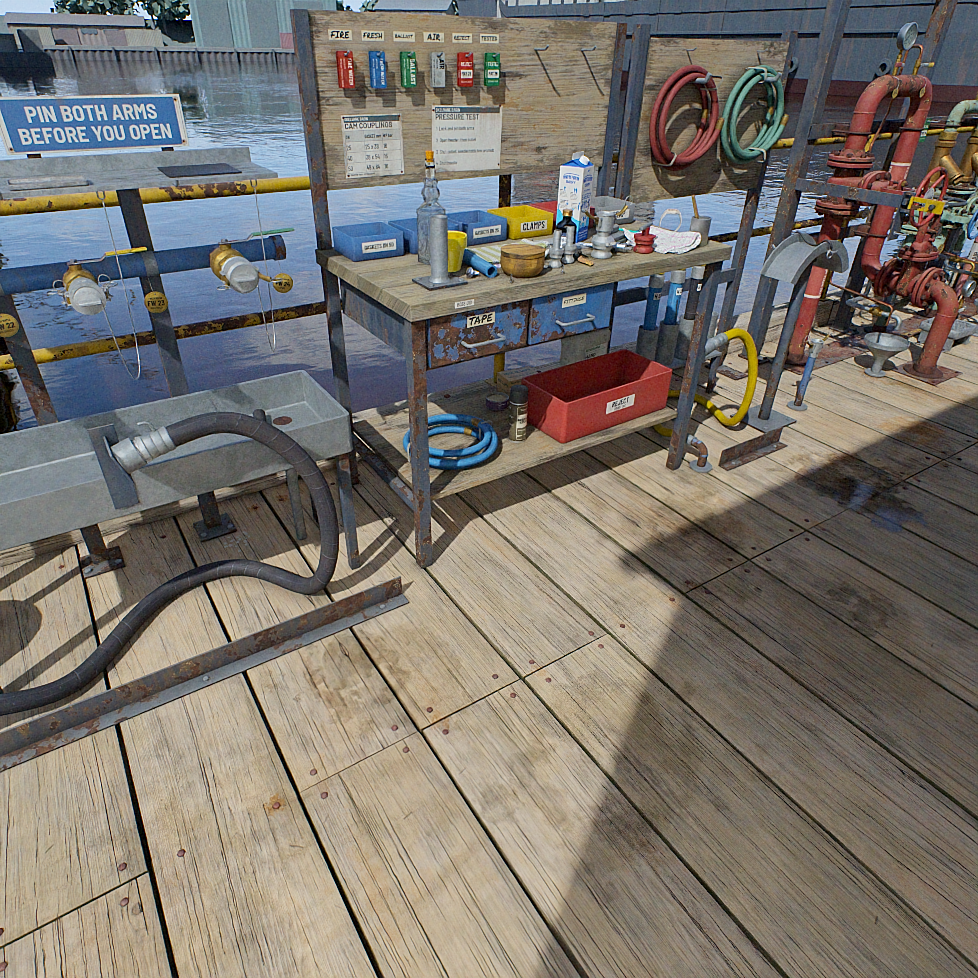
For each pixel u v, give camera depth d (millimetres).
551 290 1894
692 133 2720
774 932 1291
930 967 1245
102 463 1554
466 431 2401
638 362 2664
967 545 2322
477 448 2204
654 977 1225
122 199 1734
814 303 3485
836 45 2903
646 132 2592
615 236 2203
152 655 1854
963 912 1326
